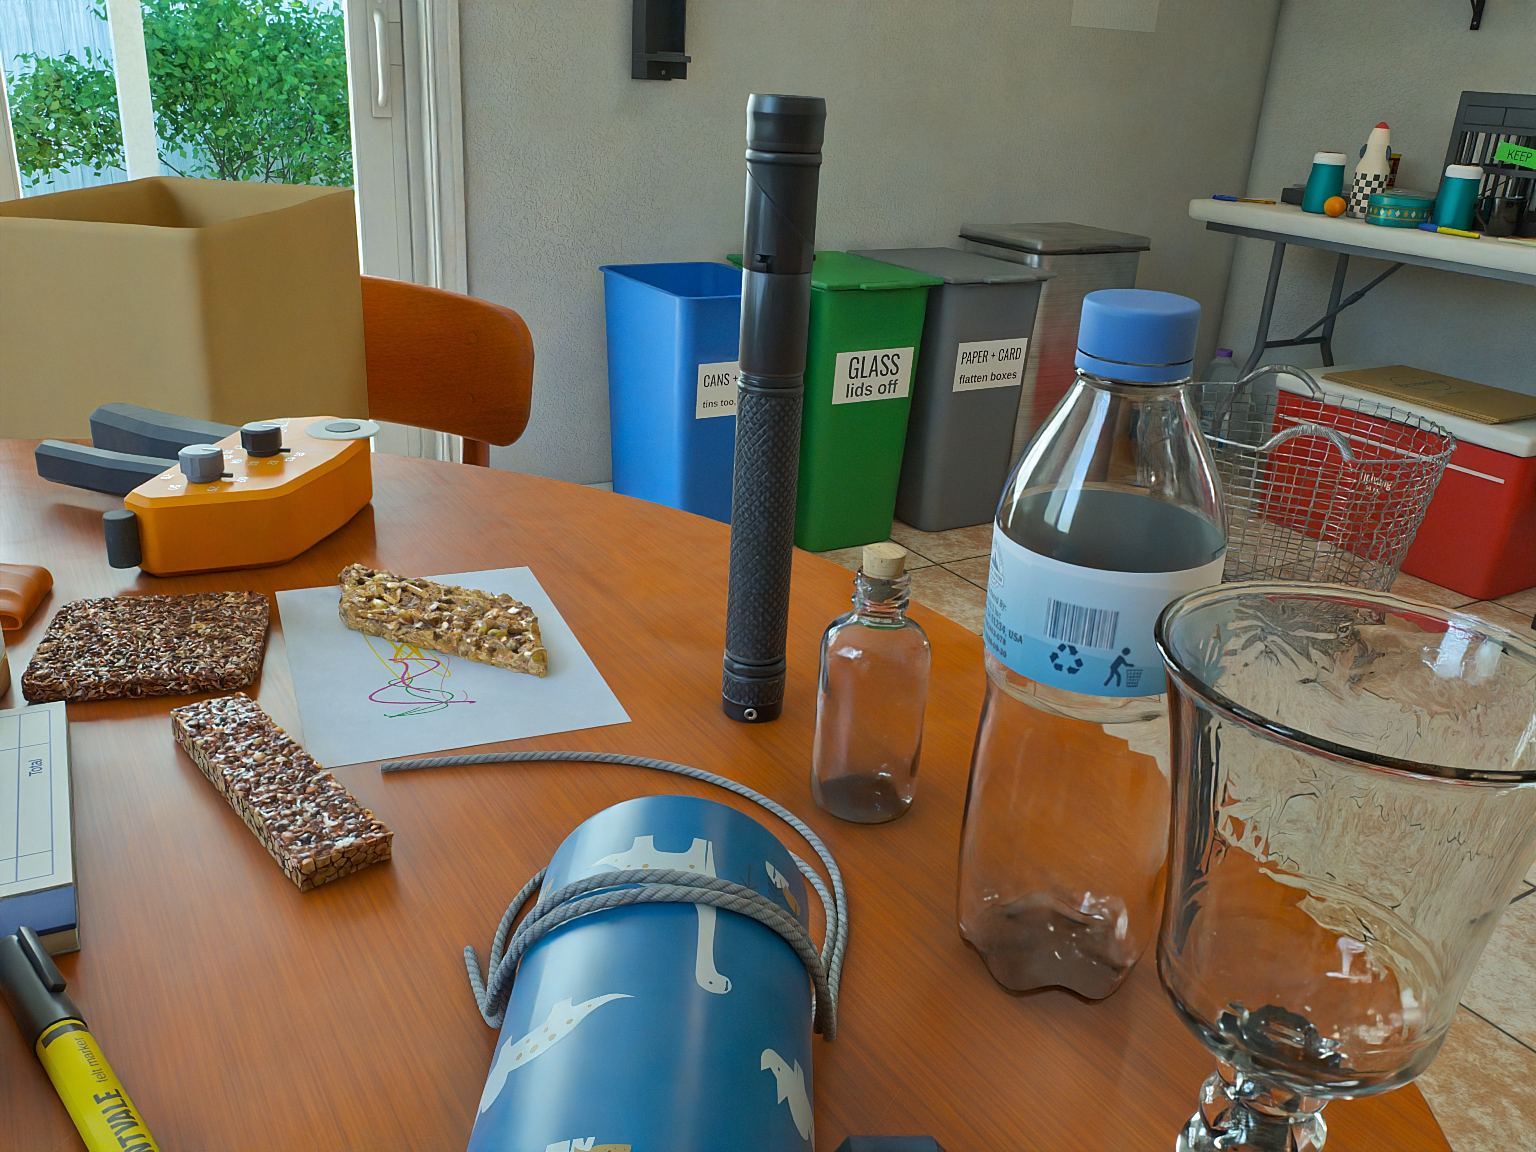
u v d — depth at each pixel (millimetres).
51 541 677
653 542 724
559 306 2737
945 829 467
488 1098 263
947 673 588
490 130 2533
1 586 590
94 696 520
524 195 2614
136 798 458
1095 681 331
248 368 988
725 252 2902
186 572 643
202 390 933
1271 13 3533
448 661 571
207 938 390
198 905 404
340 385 1182
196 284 906
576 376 2815
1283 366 2697
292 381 1068
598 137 2653
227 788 455
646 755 505
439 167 2501
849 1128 334
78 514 716
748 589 511
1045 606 330
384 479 801
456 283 2592
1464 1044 1472
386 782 476
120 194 1125
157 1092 333
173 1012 360
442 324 1269
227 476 654
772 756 509
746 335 477
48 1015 338
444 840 444
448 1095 337
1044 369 3062
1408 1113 349
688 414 2514
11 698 520
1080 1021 376
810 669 584
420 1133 325
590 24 2563
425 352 1281
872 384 2719
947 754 518
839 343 2632
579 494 794
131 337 927
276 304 1026
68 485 730
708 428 2545
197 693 532
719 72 2743
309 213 1081
